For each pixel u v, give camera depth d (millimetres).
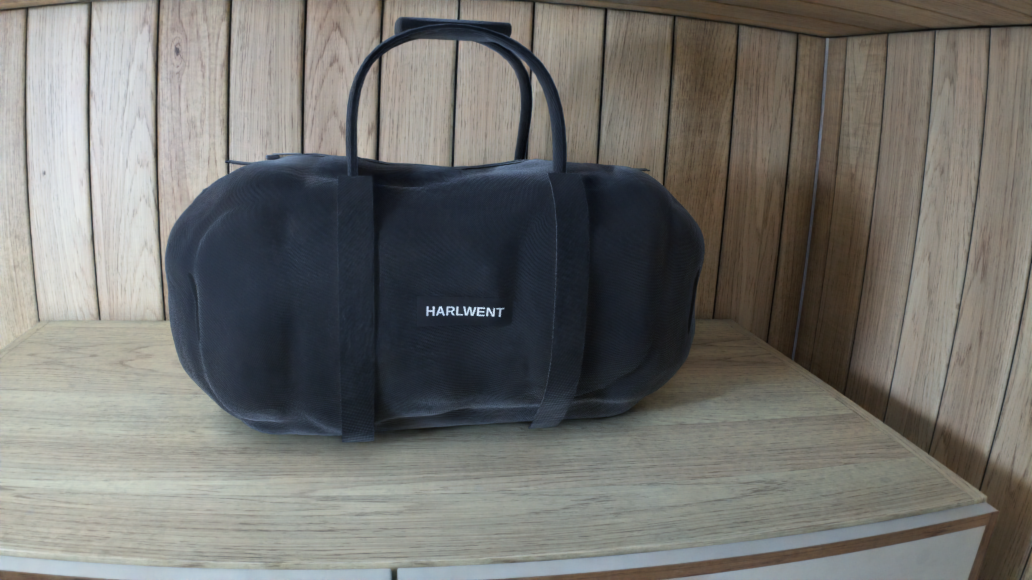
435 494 555
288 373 565
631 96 978
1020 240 660
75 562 422
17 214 860
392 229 556
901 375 862
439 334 579
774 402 768
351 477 571
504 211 581
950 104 758
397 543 486
